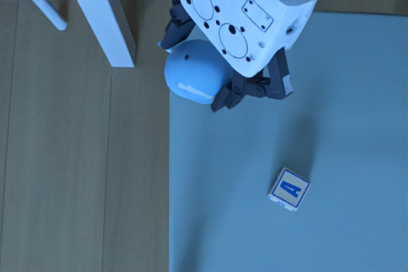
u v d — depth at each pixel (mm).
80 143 1487
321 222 1014
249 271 1007
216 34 671
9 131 1491
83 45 1512
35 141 1488
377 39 1046
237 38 652
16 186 1477
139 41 1512
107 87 1501
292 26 641
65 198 1473
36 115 1495
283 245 1011
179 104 1036
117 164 1481
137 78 1502
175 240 1013
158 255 1458
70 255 1459
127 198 1472
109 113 1494
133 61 1478
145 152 1484
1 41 1515
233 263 1008
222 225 1015
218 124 1032
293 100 1036
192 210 1018
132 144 1486
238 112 1034
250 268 1007
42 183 1478
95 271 1455
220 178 1023
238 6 631
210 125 1032
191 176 1024
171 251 1012
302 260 1008
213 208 1018
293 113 1033
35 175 1480
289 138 1029
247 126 1032
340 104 1034
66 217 1469
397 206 1016
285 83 668
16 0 1526
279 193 979
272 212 1016
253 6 620
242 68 669
